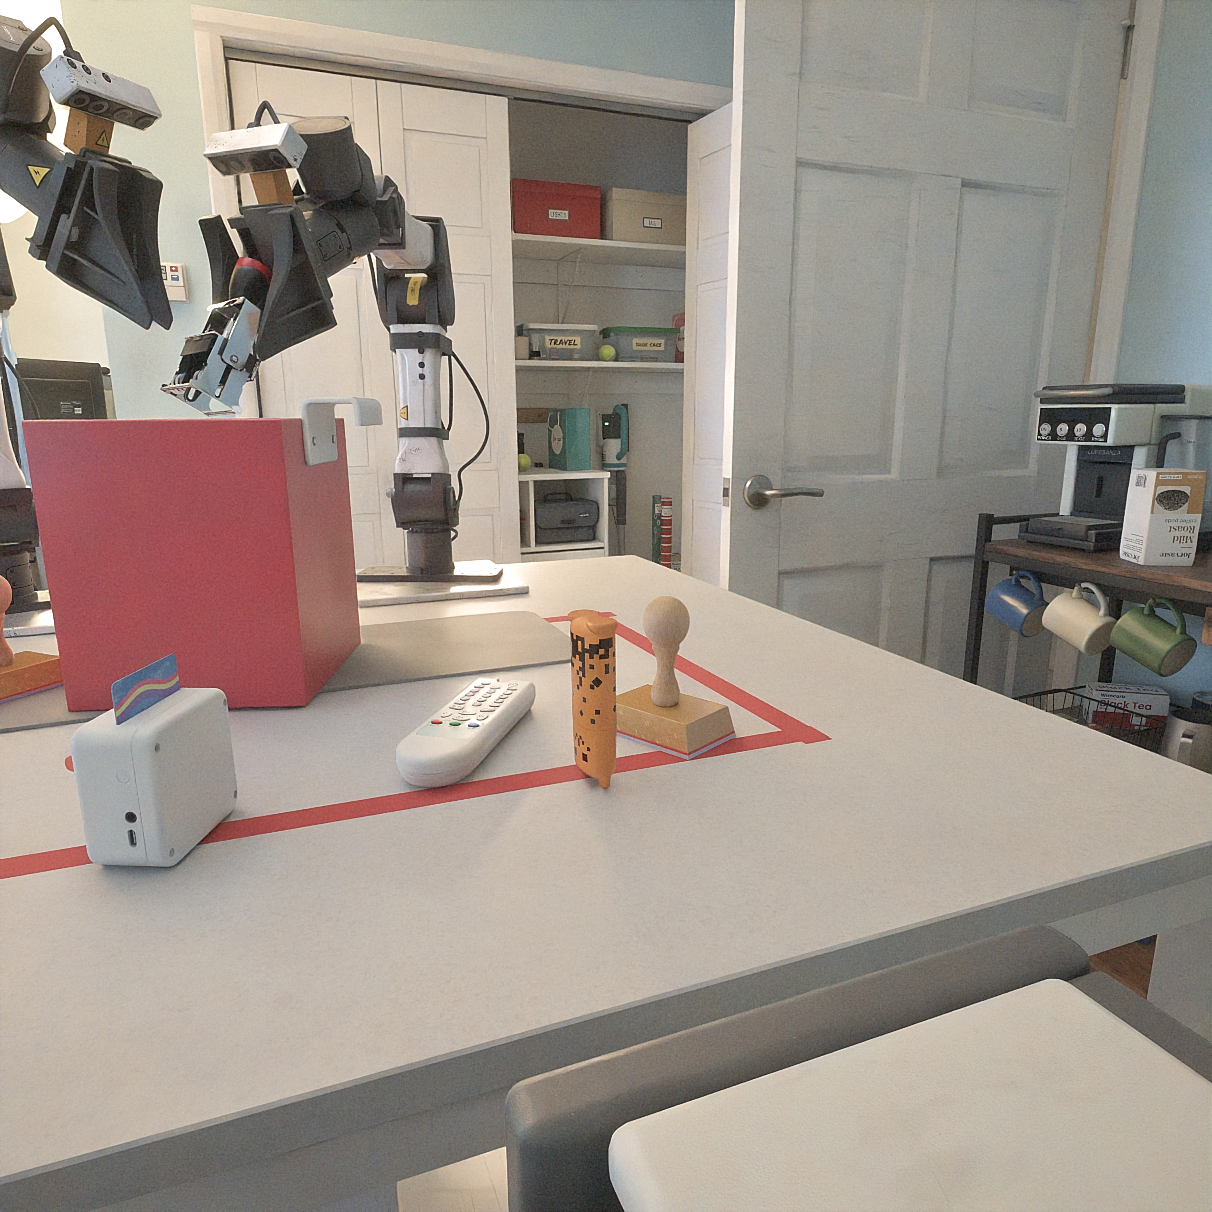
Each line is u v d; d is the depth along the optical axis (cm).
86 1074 31.1
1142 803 52.0
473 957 37.7
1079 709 173.8
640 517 368.4
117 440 63.5
